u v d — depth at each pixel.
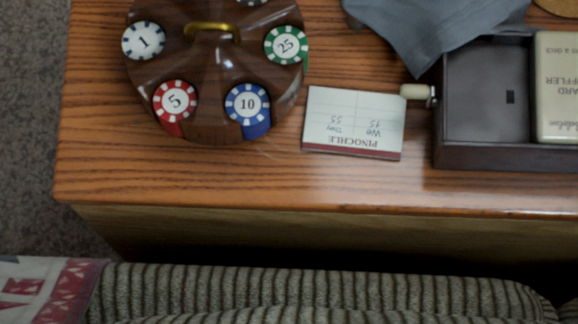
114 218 1.074
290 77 0.937
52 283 0.995
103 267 1.035
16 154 1.757
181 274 1.022
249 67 0.940
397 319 0.852
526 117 0.935
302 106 1.010
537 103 0.909
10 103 1.779
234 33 0.922
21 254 1.716
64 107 1.017
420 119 1.004
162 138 1.006
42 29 1.810
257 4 0.967
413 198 0.985
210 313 0.871
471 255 1.191
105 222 1.096
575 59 0.915
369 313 0.870
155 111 0.945
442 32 0.931
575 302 1.035
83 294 0.974
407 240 1.121
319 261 1.273
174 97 0.948
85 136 1.009
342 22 1.030
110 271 1.025
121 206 1.017
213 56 0.944
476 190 0.986
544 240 1.090
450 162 0.959
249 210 1.013
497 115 0.936
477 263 1.240
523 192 0.984
